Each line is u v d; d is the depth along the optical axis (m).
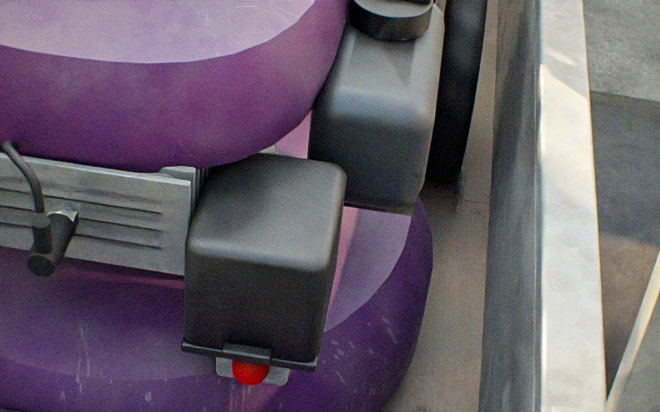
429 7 0.880
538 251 0.823
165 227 0.779
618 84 2.360
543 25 1.037
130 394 0.849
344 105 0.823
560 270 0.791
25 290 0.893
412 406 1.057
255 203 0.778
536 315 0.782
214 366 0.862
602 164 1.266
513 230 1.006
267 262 0.741
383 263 0.962
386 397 0.994
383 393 0.980
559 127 0.919
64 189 0.771
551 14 1.053
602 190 1.249
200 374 0.856
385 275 0.952
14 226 0.797
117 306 0.888
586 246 0.812
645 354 0.626
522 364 0.812
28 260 0.744
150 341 0.870
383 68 0.849
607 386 1.201
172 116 0.744
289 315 0.765
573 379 0.716
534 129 0.964
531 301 0.818
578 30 1.036
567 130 0.916
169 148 0.754
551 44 1.013
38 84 0.737
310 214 0.774
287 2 0.791
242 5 0.773
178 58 0.735
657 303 0.603
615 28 2.532
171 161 0.764
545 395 0.705
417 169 0.849
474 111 1.417
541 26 1.037
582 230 0.825
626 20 2.564
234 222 0.762
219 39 0.750
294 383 0.888
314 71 0.807
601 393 0.709
